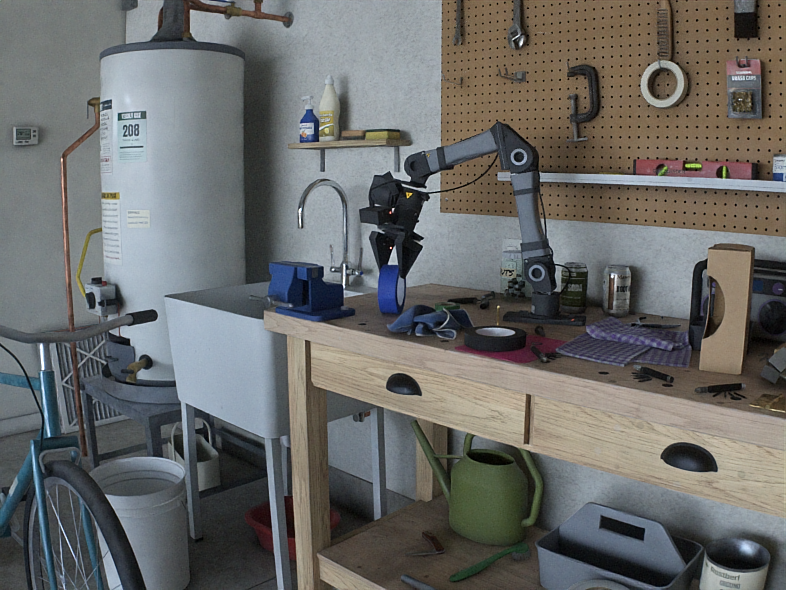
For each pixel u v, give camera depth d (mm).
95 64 3378
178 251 2382
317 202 2580
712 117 1578
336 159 2488
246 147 2838
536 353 1332
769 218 1517
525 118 1927
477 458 2063
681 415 1084
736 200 1566
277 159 2710
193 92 2323
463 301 1887
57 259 3369
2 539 2249
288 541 2215
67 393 3356
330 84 2362
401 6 2208
